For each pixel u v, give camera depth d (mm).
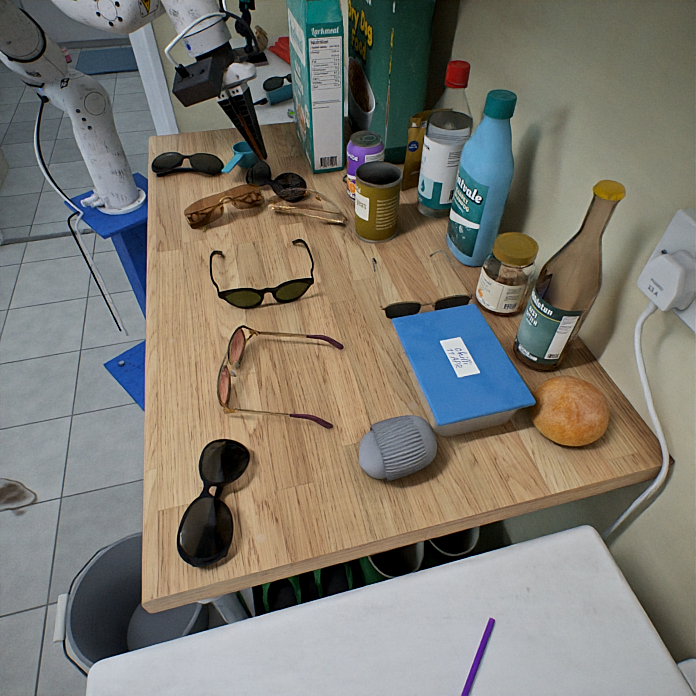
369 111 965
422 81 915
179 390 638
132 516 1457
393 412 619
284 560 498
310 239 855
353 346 692
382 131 964
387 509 535
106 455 1589
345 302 751
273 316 729
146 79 2046
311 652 497
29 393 1748
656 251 508
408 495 546
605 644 505
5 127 3104
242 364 668
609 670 490
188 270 797
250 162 1003
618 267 610
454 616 521
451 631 511
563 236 703
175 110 2041
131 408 1711
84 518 1452
